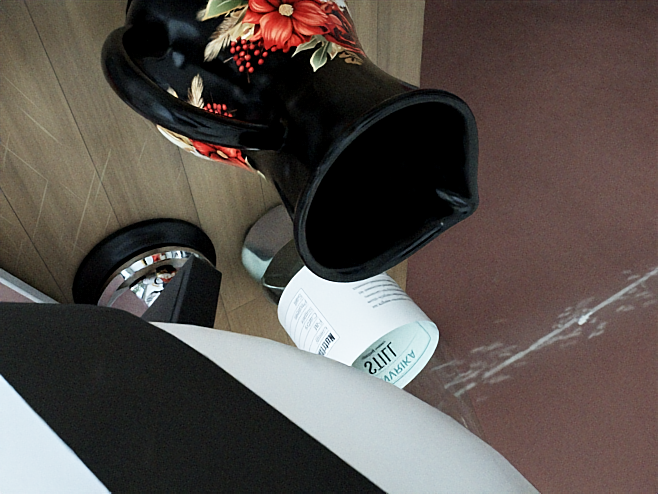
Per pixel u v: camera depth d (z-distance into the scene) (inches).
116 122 11.52
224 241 15.06
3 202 11.30
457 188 8.74
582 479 20.17
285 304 13.87
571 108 33.88
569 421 21.55
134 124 11.75
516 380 22.71
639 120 32.89
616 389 22.30
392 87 7.22
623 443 20.93
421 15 13.94
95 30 10.27
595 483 20.07
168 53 8.59
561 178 30.05
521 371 22.96
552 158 31.09
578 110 33.73
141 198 12.92
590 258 26.53
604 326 24.15
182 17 8.42
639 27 39.44
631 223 27.82
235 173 13.89
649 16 40.34
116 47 6.96
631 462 20.48
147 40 8.00
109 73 6.81
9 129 10.52
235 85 8.28
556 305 24.93
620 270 26.01
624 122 32.83
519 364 23.16
